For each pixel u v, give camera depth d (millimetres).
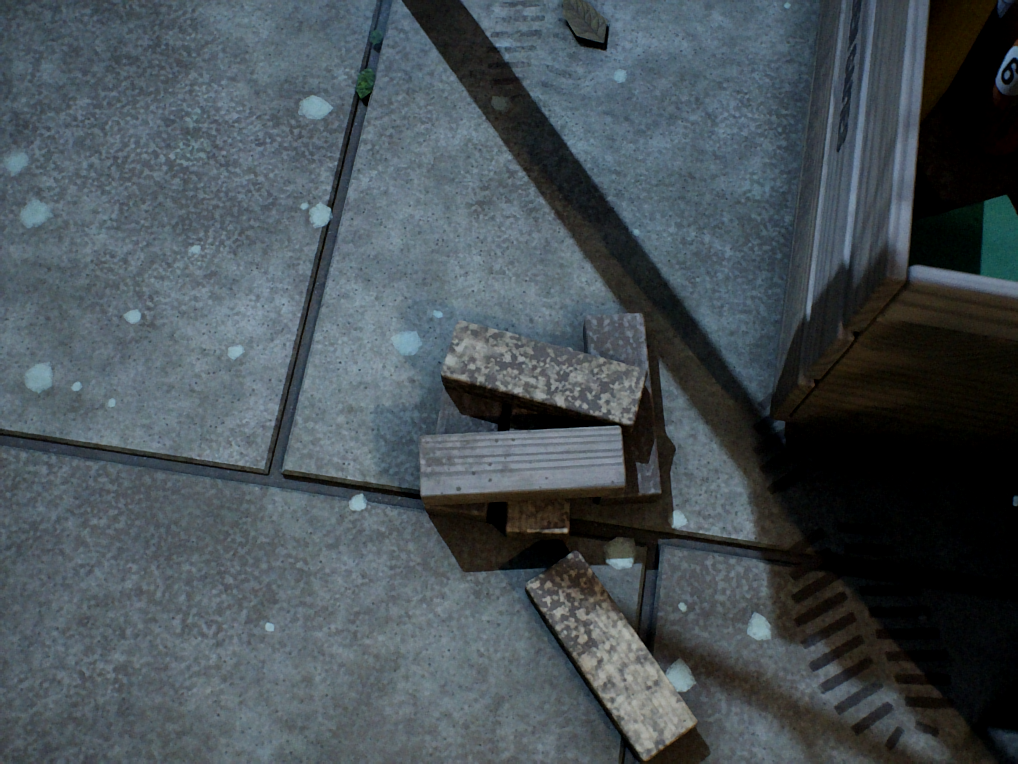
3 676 761
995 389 655
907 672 768
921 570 795
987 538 801
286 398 837
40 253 869
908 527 803
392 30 940
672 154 904
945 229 750
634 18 947
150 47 933
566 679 765
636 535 805
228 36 938
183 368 839
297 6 949
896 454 821
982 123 821
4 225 877
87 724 751
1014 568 794
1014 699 760
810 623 778
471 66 929
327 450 816
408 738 751
